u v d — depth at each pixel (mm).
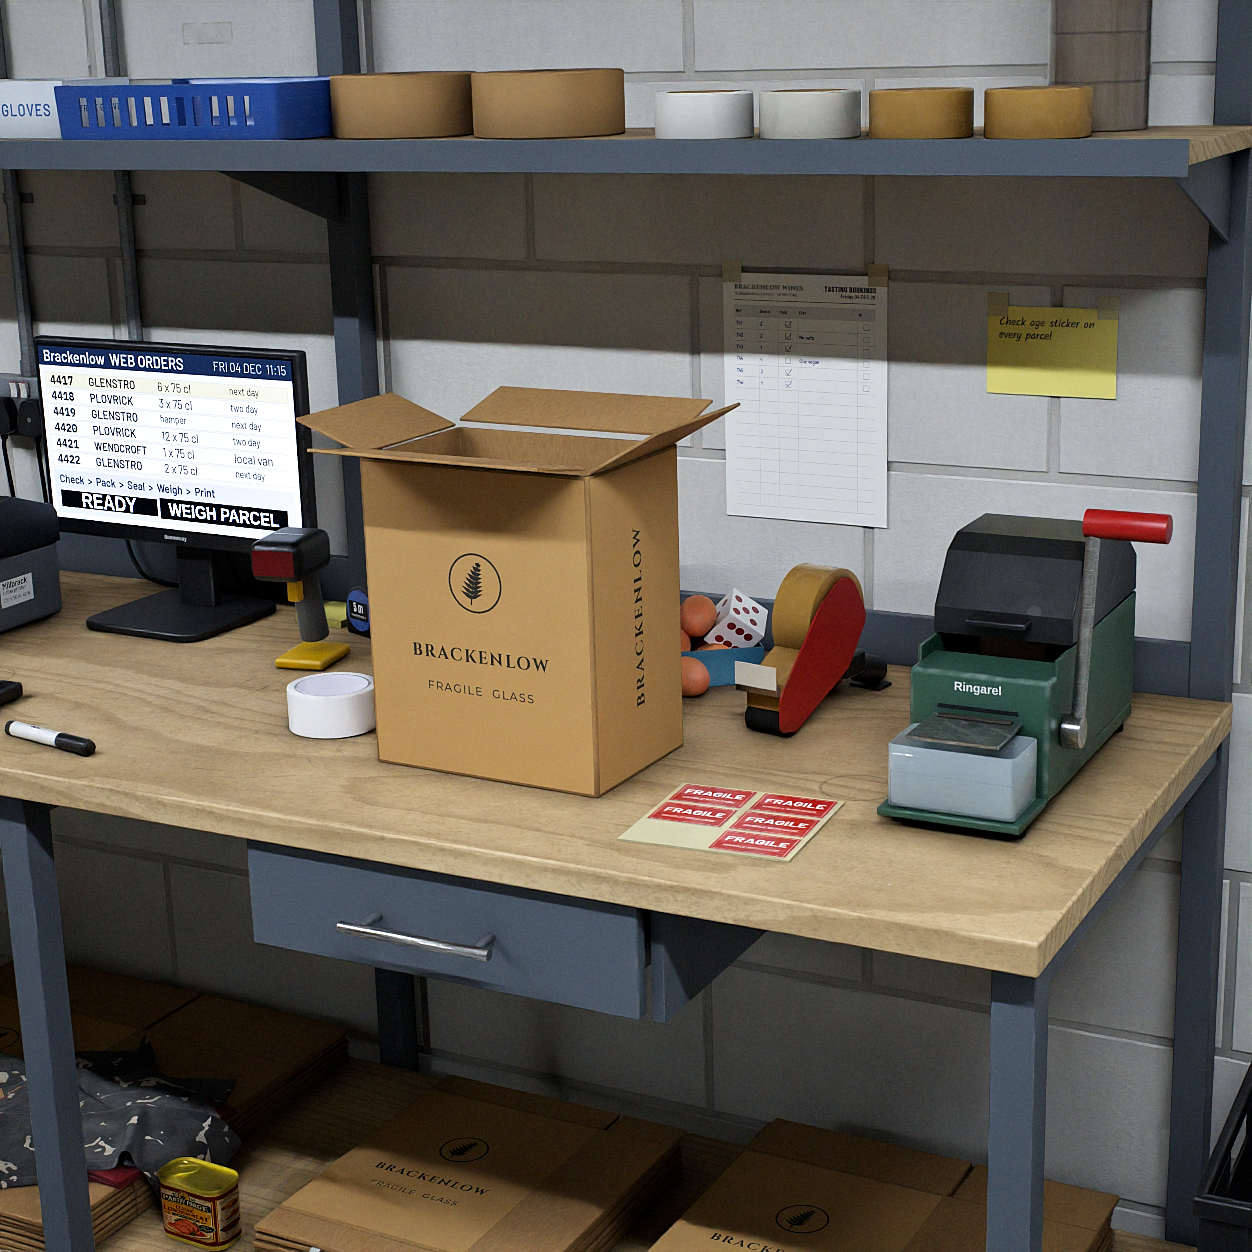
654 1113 2989
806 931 1909
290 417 2711
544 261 2739
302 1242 2558
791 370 2615
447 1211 2606
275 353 2700
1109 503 2478
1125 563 2254
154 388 2809
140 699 2542
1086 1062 2668
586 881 2003
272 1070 2990
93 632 2832
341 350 2849
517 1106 2855
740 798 2156
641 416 2290
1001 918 1861
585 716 2156
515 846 2055
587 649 2135
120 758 2337
